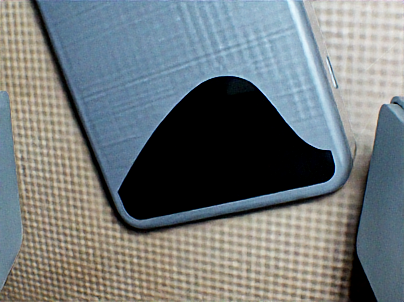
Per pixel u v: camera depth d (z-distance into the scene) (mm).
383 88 140
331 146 134
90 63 151
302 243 162
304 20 128
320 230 159
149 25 141
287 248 165
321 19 140
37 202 195
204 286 180
